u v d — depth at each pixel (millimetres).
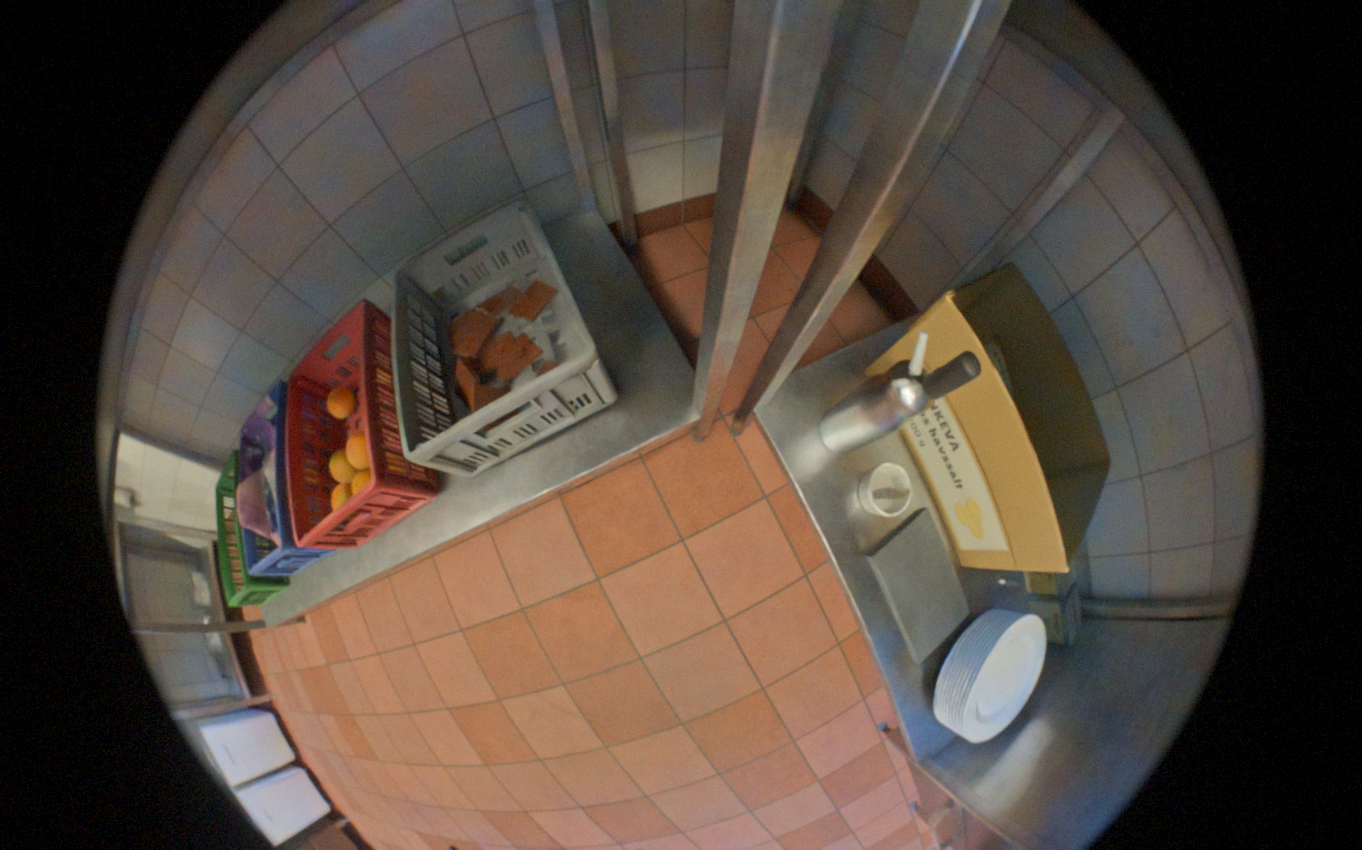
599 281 608
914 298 720
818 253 227
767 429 532
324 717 423
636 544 672
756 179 135
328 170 233
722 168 146
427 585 628
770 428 533
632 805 479
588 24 251
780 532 679
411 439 362
